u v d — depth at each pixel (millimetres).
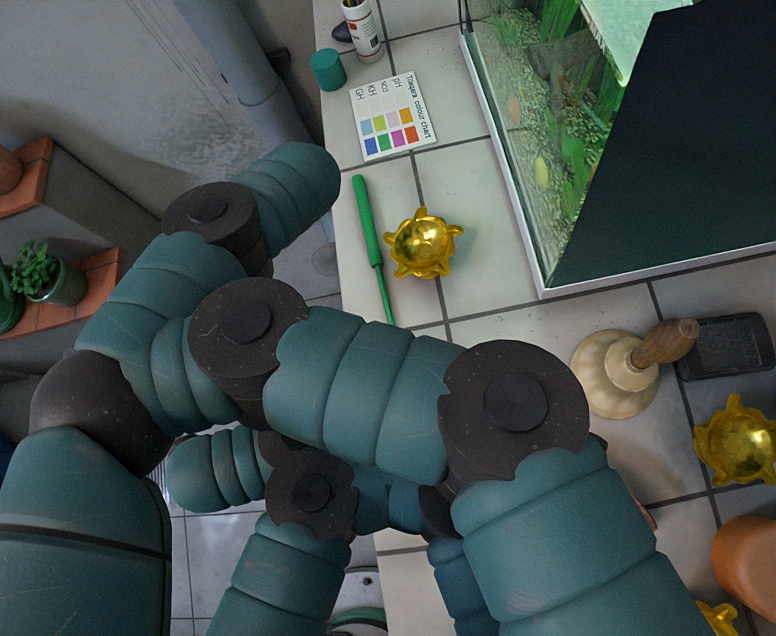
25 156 853
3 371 1367
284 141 927
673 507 328
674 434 345
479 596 65
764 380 342
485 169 454
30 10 637
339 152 496
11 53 694
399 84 508
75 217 921
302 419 50
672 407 352
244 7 707
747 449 310
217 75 836
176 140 985
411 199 459
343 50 549
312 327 53
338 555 72
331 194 82
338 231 465
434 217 409
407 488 77
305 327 53
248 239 68
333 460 79
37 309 1050
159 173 1082
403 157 477
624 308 385
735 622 295
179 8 603
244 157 1097
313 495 75
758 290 364
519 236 425
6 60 703
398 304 428
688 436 342
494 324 405
